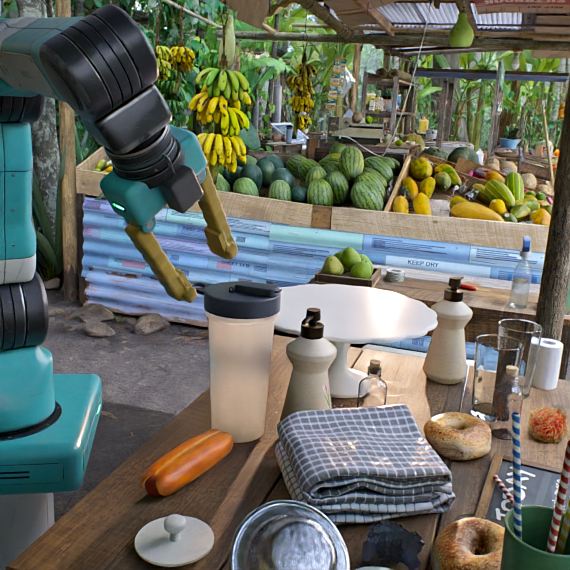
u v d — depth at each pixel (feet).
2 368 3.323
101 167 14.767
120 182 2.097
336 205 13.229
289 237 12.758
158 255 2.312
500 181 14.243
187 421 3.132
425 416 3.314
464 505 2.584
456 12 17.144
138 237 2.210
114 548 2.235
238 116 12.593
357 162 12.953
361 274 7.582
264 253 13.025
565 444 3.110
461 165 15.938
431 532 2.408
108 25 1.810
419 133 44.855
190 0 21.979
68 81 1.794
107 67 1.800
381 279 8.086
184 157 2.163
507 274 11.688
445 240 11.972
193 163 2.216
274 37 19.422
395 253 12.248
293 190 13.084
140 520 2.388
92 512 2.420
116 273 14.066
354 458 2.426
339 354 3.571
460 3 13.933
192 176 2.136
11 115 2.880
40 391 3.403
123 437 9.058
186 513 2.441
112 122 1.936
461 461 2.907
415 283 7.986
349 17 17.277
